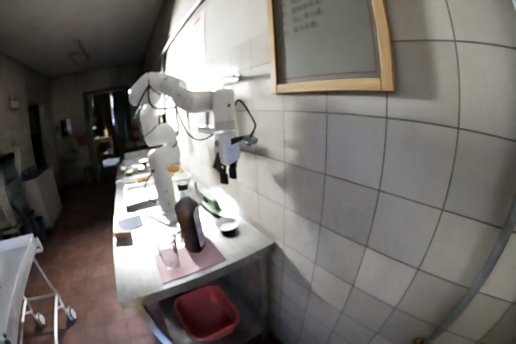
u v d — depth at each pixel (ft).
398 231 1.100
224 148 2.061
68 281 3.528
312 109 1.581
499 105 0.439
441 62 0.690
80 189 10.892
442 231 0.818
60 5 2.909
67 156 10.466
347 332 1.523
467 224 0.667
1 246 1.378
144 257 1.995
